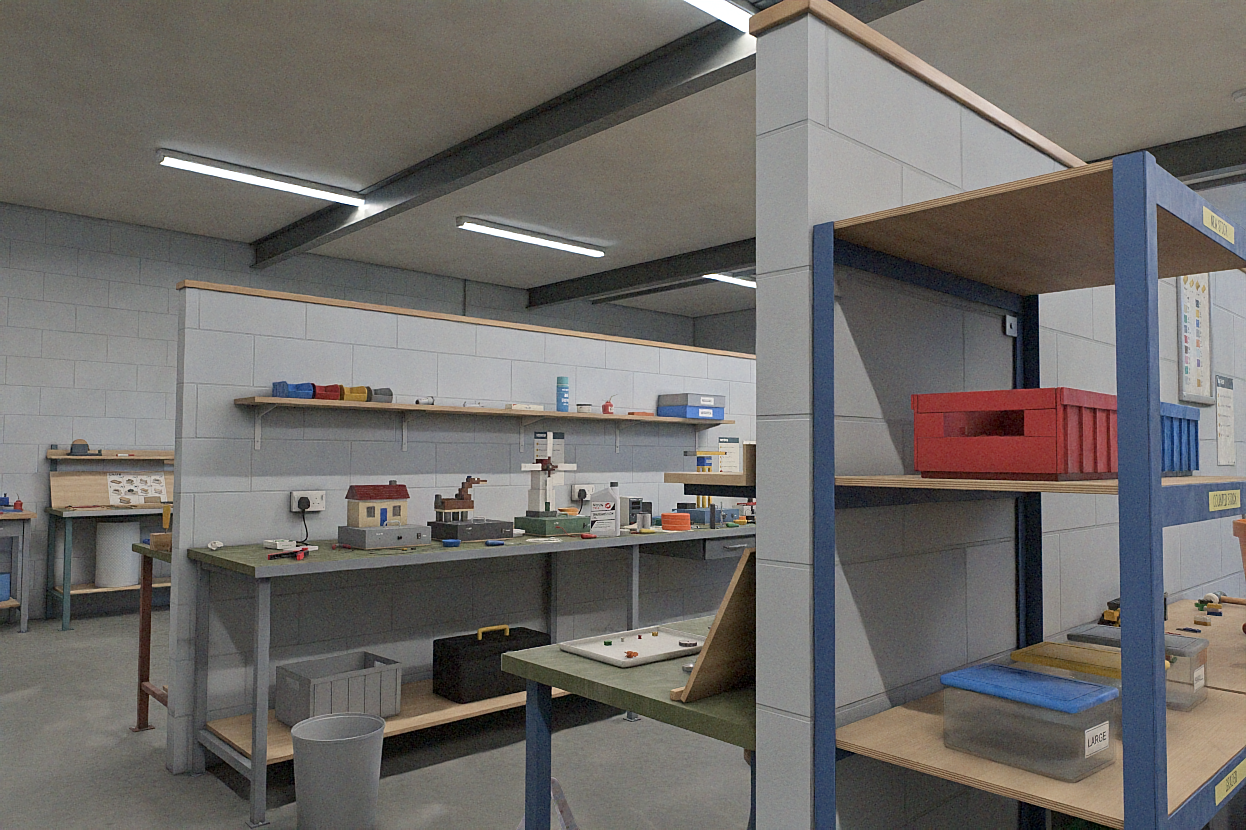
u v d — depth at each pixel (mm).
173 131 5169
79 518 6917
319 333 3943
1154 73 4309
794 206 1337
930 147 1583
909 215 1217
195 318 3585
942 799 1552
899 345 1490
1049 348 1931
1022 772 1133
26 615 6235
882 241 1364
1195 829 1063
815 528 1296
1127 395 993
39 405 6783
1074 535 2002
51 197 6524
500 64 4255
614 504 4178
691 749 3825
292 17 3810
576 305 10532
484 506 4523
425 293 9127
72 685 4811
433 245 7945
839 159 1379
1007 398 1148
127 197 6512
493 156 5154
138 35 3983
